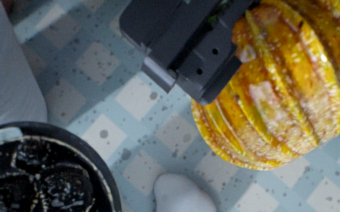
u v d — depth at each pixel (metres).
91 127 0.430
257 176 0.434
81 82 0.436
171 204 0.404
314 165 0.439
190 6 0.277
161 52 0.273
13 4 0.441
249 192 0.431
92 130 0.430
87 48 0.440
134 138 0.432
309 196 0.434
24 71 0.348
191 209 0.402
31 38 0.438
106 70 0.439
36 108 0.392
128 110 0.435
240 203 0.430
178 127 0.436
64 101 0.432
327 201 0.435
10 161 0.283
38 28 0.440
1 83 0.321
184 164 0.431
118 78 0.438
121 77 0.439
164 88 0.280
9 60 0.316
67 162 0.285
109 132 0.431
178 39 0.275
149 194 0.425
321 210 0.433
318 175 0.438
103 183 0.284
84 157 0.285
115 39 0.443
